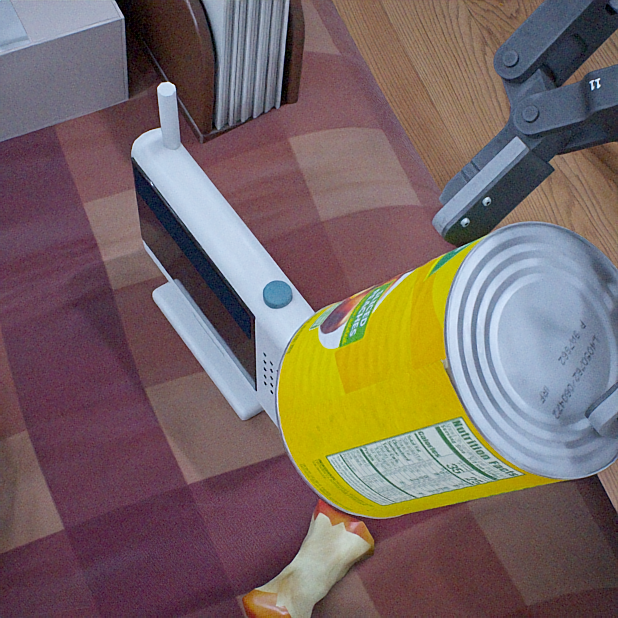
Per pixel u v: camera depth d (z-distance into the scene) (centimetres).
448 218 46.8
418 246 74.9
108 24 74.4
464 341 43.6
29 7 74.5
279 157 77.0
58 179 76.4
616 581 66.3
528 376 44.4
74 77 76.2
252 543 66.3
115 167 77.0
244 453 68.6
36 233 74.5
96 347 71.2
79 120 78.5
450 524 66.3
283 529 66.7
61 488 67.1
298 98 78.8
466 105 181.0
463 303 43.8
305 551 64.2
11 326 71.5
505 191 47.0
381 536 66.3
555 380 44.9
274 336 62.0
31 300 72.4
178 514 66.8
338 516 65.1
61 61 74.9
